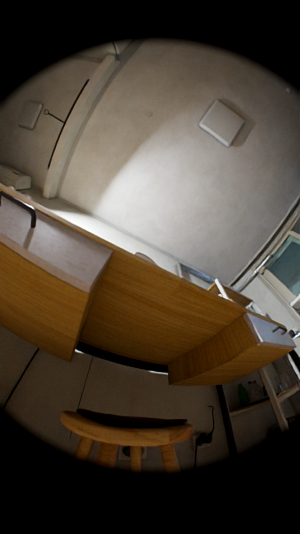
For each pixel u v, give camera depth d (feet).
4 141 3.550
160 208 5.775
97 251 0.788
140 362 1.814
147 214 5.910
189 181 5.183
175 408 1.483
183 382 1.465
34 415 0.642
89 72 2.590
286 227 5.681
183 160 4.768
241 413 1.599
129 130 4.164
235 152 4.425
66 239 0.707
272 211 5.556
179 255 6.882
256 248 6.607
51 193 4.858
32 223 0.587
